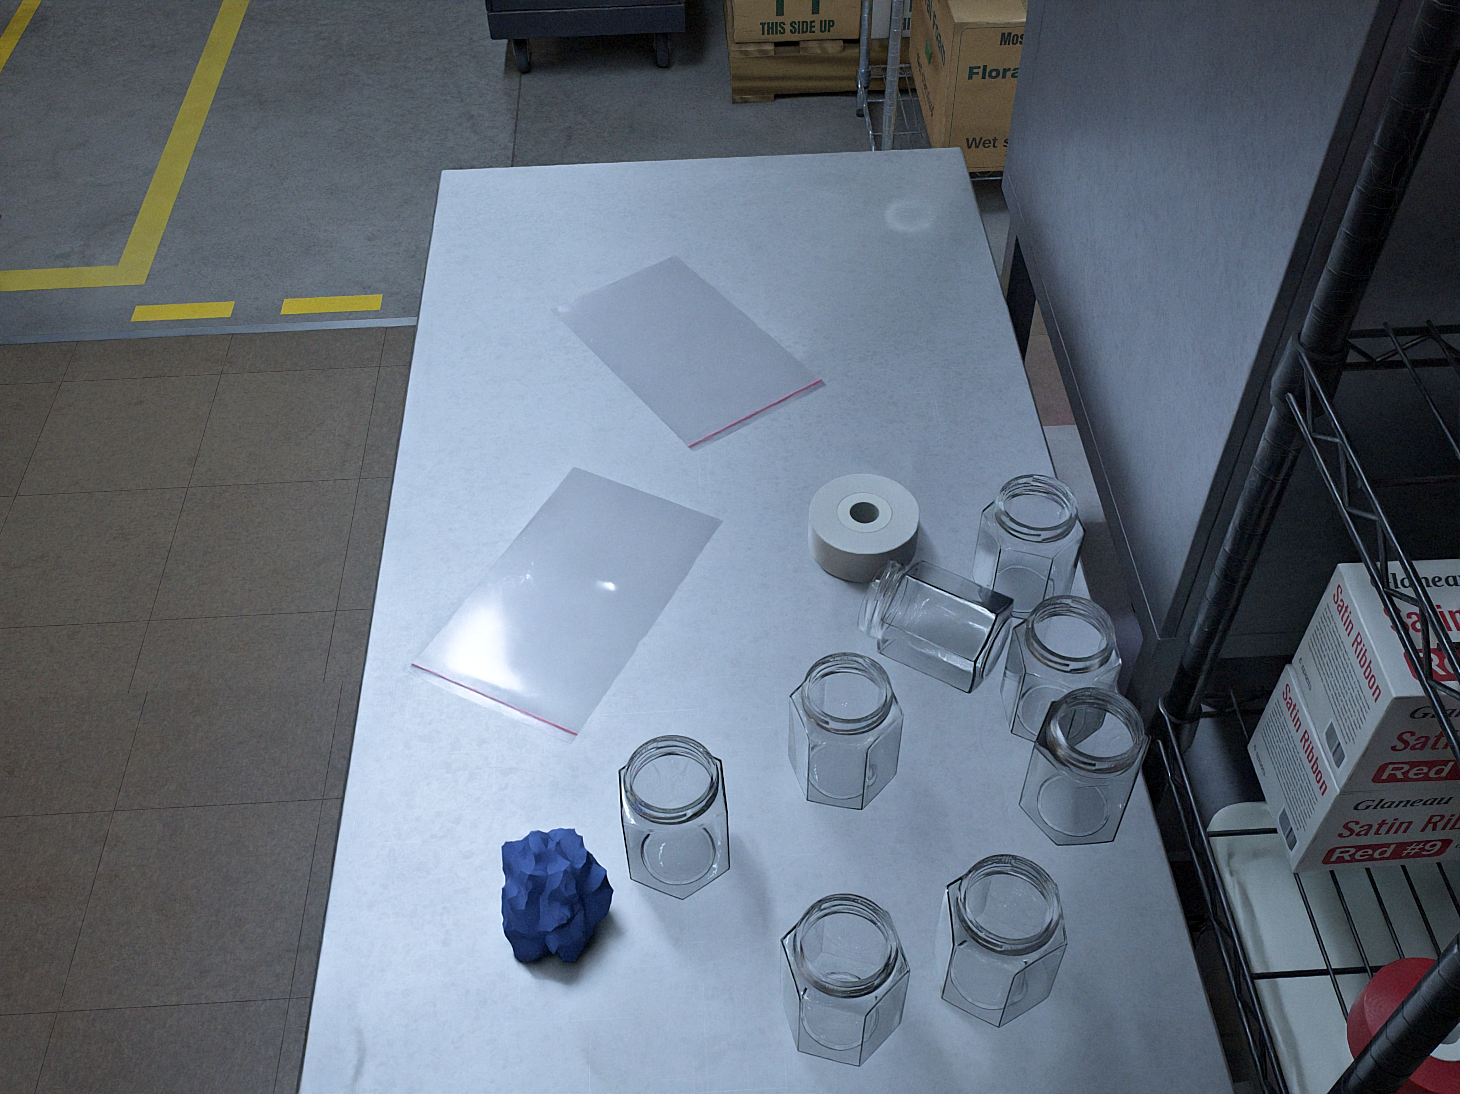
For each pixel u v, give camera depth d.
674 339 1.328
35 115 3.309
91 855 1.984
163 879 1.957
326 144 3.204
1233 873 1.116
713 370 1.297
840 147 3.158
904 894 0.938
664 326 1.341
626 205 1.475
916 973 0.901
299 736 2.114
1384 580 0.704
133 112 3.311
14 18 3.627
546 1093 0.853
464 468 1.217
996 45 2.662
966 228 1.438
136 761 2.089
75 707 2.157
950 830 0.970
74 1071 1.777
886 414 1.253
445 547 1.155
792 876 0.949
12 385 2.663
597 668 1.069
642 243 1.430
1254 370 0.871
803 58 3.214
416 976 0.905
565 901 0.886
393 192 3.070
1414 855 0.957
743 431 1.241
